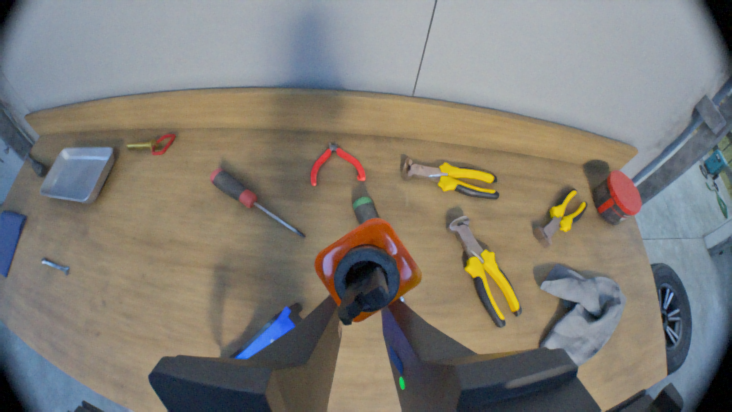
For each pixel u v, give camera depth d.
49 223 0.397
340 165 0.524
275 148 0.536
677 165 0.455
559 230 0.482
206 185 0.482
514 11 0.332
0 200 1.101
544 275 0.432
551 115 0.505
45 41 0.302
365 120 0.532
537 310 0.398
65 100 0.466
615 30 0.301
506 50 0.396
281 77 0.482
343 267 0.069
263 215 0.460
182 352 0.330
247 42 0.412
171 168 0.496
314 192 0.490
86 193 0.435
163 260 0.400
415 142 0.567
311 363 0.067
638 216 1.624
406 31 0.393
